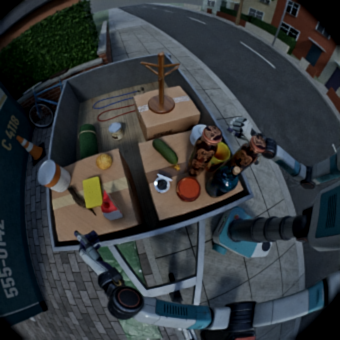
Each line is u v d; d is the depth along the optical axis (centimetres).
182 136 65.4
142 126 84.3
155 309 20.2
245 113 167.7
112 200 50.2
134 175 90.3
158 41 272.6
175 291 63.7
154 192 55.9
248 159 38.2
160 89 66.7
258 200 123.0
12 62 76.3
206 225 117.0
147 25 370.9
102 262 28.1
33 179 135.1
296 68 331.3
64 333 58.0
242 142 149.1
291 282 78.7
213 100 175.5
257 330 57.4
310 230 25.8
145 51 243.4
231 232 90.1
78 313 77.7
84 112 114.0
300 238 31.1
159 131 79.1
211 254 106.6
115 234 76.4
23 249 92.5
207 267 102.0
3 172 95.5
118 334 70.4
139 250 109.9
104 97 120.4
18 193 116.1
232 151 61.0
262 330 54.9
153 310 19.8
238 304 20.7
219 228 101.1
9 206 95.0
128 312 17.6
